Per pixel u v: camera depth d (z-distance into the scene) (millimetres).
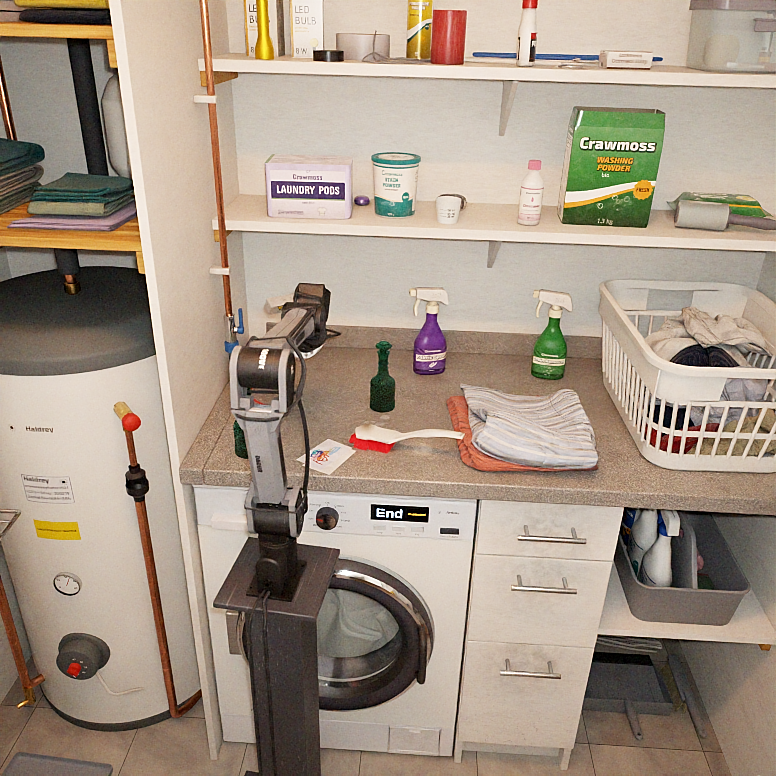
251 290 1934
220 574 1631
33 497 1582
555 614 1603
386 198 1610
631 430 1576
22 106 1752
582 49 1627
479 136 1724
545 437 1420
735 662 1871
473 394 1634
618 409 1675
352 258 1878
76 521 1610
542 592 1521
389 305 1932
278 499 1147
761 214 1638
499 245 1671
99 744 1898
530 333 1945
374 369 1862
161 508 1694
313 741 1456
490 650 1663
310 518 1538
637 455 1523
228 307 1630
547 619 1611
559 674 1633
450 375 1841
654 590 1630
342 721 1837
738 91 1648
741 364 1565
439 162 1757
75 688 1860
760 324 1674
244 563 1288
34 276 1751
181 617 1861
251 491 1175
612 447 1550
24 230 1313
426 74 1430
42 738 1909
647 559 1693
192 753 1881
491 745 1893
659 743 1940
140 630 1795
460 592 1616
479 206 1759
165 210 1306
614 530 1490
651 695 2073
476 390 1660
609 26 1604
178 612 1847
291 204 1600
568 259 1847
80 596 1707
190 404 1504
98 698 1866
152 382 1562
